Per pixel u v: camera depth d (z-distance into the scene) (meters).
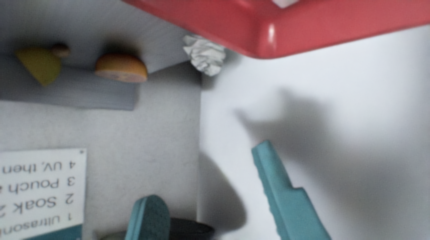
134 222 0.111
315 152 0.281
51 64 0.311
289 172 0.292
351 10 0.156
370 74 0.273
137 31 0.246
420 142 0.284
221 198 0.362
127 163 0.500
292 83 0.294
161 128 0.564
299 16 0.184
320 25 0.172
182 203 0.618
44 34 0.263
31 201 0.373
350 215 0.271
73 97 0.410
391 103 0.274
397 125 0.274
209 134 0.404
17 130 0.362
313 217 0.069
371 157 0.270
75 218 0.421
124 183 0.495
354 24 0.155
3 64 0.341
